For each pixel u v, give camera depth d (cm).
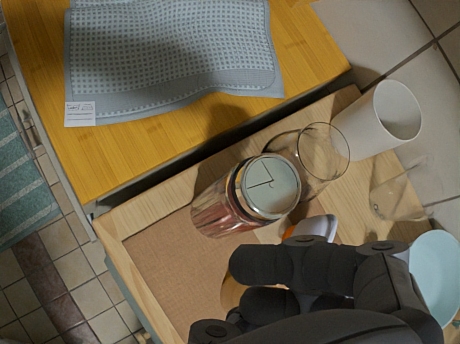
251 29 56.2
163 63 51.0
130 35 48.9
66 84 46.6
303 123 56.5
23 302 111.2
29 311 111.2
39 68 46.2
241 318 15.2
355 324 5.7
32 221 118.0
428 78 49.4
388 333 5.6
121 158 47.0
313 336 5.3
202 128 50.8
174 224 47.6
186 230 47.9
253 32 56.2
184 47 52.4
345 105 59.6
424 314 6.6
